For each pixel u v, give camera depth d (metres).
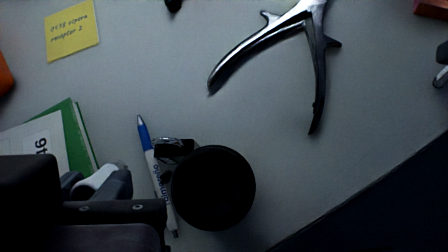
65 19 0.438
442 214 1.012
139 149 0.379
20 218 0.095
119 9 0.435
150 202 0.130
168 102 0.390
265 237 0.338
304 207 0.342
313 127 0.349
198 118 0.380
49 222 0.114
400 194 1.045
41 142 0.375
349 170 0.346
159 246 0.110
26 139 0.378
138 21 0.425
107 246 0.097
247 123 0.372
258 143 0.365
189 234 0.347
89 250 0.095
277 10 0.407
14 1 0.465
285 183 0.351
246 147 0.365
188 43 0.408
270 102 0.376
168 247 0.138
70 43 0.426
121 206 0.127
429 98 0.356
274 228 0.340
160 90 0.395
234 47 0.383
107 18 0.433
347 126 0.359
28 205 0.100
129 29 0.424
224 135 0.372
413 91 0.361
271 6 0.409
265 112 0.373
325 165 0.351
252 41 0.382
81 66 0.418
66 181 0.193
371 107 0.361
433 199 1.028
